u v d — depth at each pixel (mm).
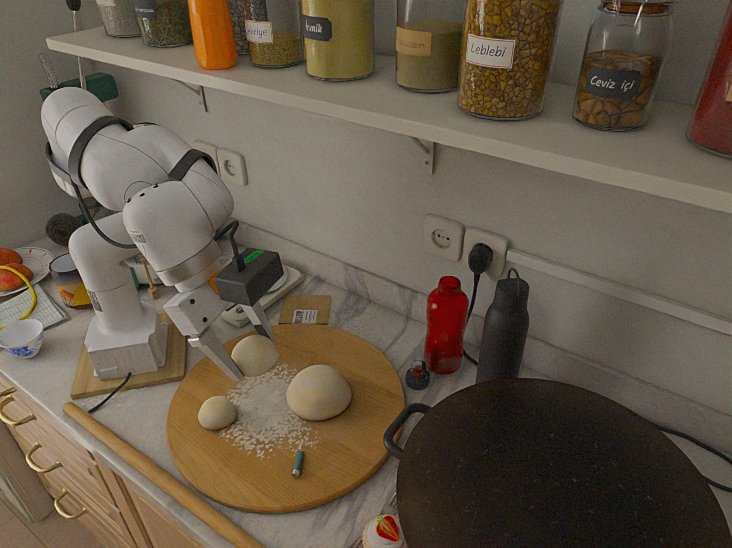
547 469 708
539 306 981
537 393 846
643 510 671
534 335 1020
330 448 890
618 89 587
